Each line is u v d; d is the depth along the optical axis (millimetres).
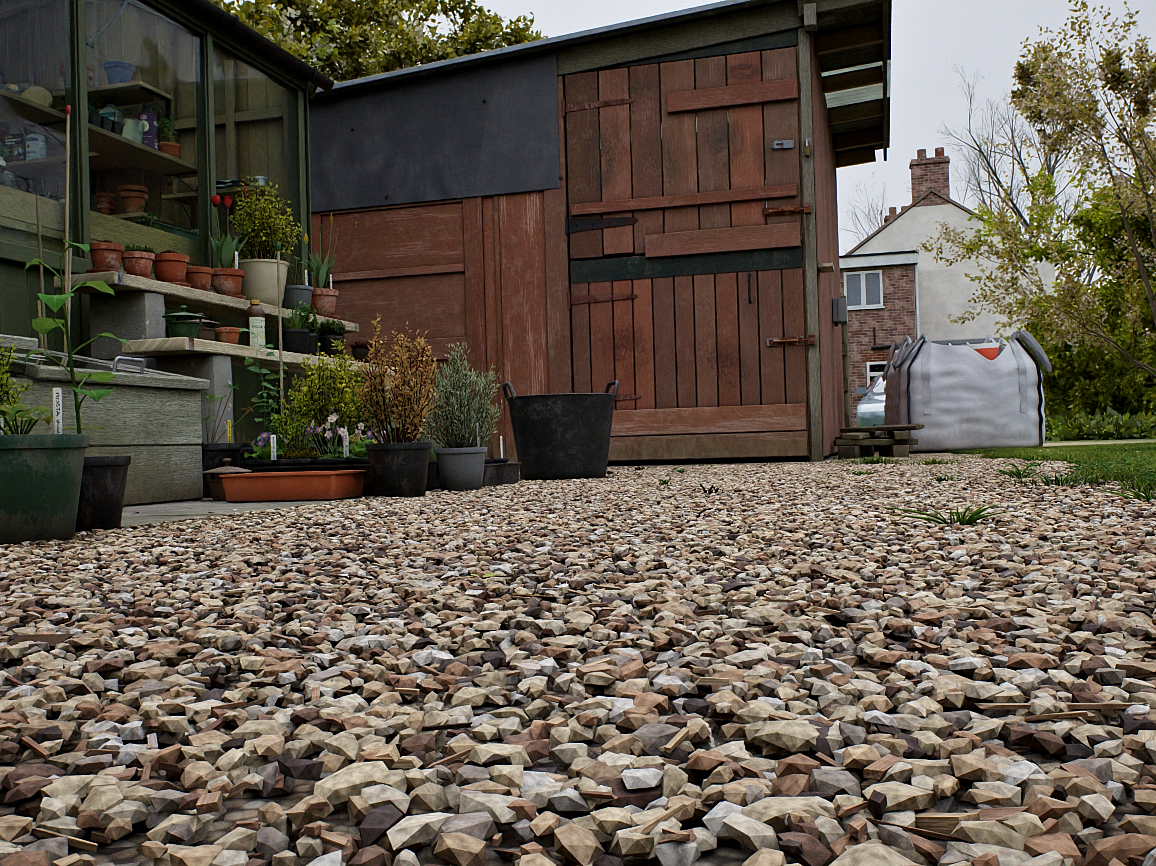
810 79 5482
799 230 5470
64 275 3363
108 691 575
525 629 705
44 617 818
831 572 924
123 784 383
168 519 2072
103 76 5300
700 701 472
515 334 5902
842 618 684
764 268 5537
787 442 5485
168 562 1198
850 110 7301
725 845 336
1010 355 7165
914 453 7280
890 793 342
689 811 339
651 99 5701
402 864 308
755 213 5553
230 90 5072
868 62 6550
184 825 339
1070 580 834
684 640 641
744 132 5569
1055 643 586
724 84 5598
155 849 313
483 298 5944
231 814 378
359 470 2783
